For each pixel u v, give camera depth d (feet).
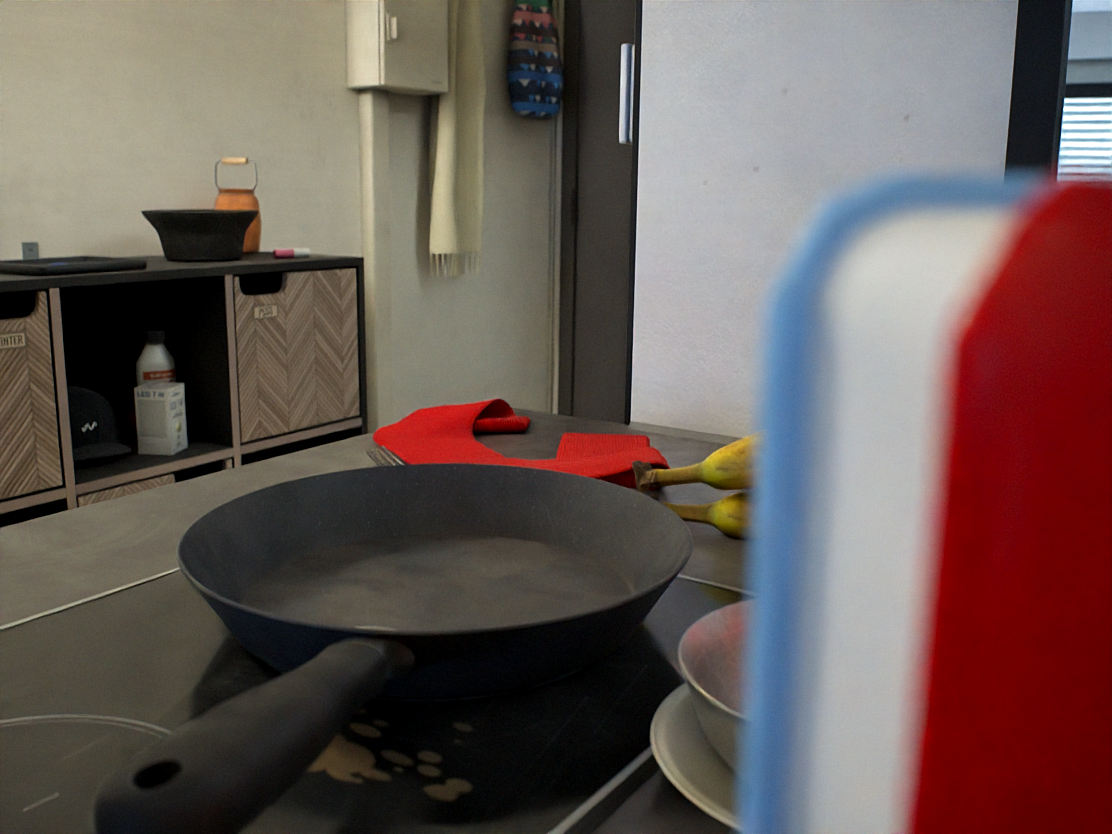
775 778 0.287
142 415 5.621
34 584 1.722
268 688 0.924
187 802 0.671
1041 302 0.186
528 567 1.755
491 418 2.893
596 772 1.158
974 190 0.267
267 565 1.714
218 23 6.715
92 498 5.140
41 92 5.786
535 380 10.350
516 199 9.695
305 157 7.496
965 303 0.194
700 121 2.721
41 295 4.777
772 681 0.280
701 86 2.703
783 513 0.270
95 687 1.332
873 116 2.461
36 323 4.775
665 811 1.111
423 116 8.484
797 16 2.525
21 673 1.365
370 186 7.925
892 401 0.230
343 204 7.873
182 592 1.661
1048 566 0.196
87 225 6.142
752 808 0.288
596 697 1.334
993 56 2.284
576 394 10.378
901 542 0.229
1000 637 0.199
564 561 1.787
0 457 4.710
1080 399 0.190
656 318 2.896
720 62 2.661
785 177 2.614
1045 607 0.198
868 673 0.245
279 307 6.000
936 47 2.351
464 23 8.423
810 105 2.545
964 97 2.335
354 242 8.023
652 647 1.486
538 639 1.267
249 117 7.031
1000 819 0.208
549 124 9.979
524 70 9.004
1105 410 0.191
